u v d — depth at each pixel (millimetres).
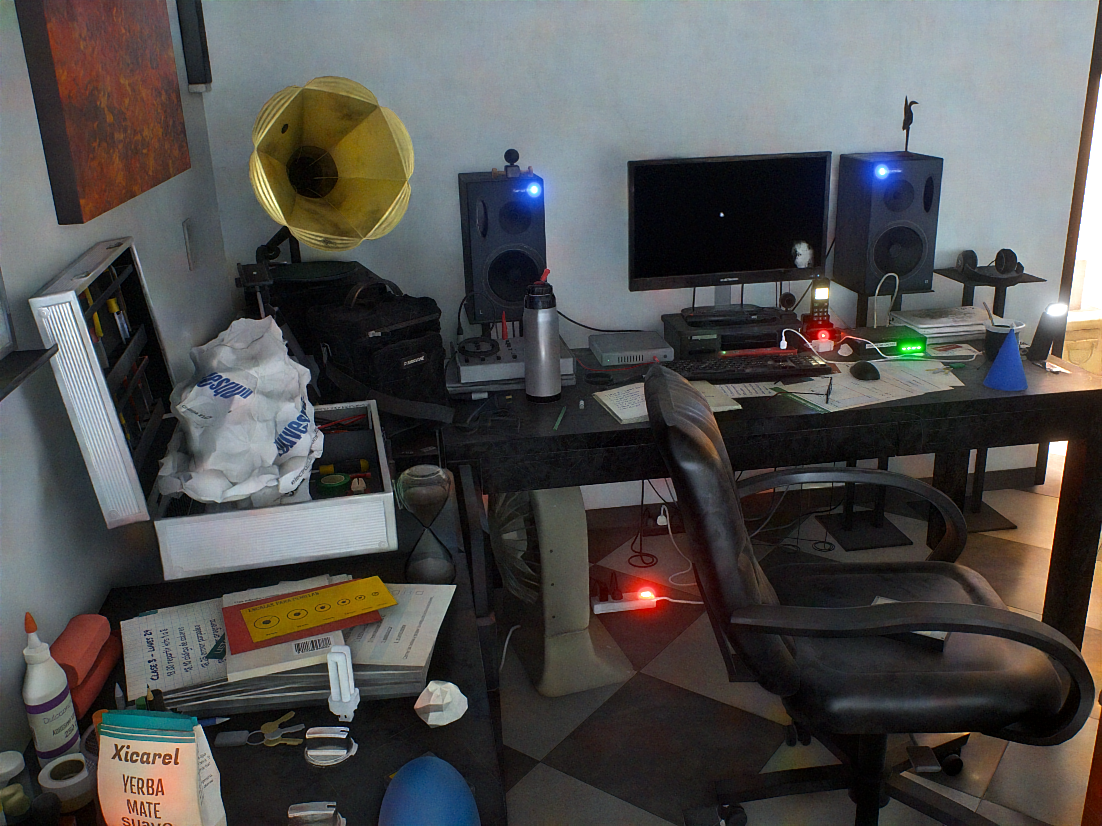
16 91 1437
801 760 2303
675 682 2605
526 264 2789
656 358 2673
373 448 1819
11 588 1281
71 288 1327
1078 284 4435
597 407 2385
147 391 1794
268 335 1576
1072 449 2496
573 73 2968
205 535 1460
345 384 2074
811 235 2757
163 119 2156
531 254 2770
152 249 2135
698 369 2573
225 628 1375
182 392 1555
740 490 2119
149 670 1307
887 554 3223
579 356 2797
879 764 2025
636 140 3060
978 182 3271
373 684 1322
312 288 2619
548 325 2360
